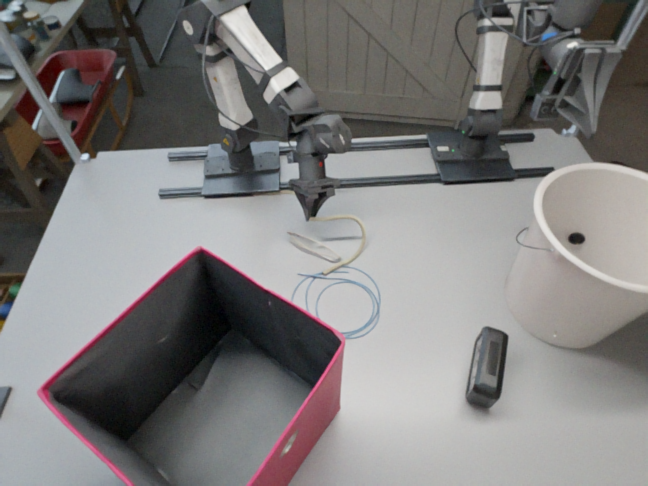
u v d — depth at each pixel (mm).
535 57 2286
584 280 656
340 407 753
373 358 817
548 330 799
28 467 705
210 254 633
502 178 1117
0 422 750
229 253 978
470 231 1012
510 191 1094
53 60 2496
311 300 898
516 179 1122
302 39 2276
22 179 1710
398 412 754
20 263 2006
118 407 645
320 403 574
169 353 701
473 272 939
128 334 594
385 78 2408
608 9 3614
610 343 832
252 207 1068
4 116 1557
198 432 726
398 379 791
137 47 3283
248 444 713
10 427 745
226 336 836
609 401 762
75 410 574
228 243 997
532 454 710
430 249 980
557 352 821
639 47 3210
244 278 613
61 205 1079
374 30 2185
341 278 928
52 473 699
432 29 2160
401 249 981
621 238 829
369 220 1037
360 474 694
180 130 2629
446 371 800
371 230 1017
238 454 704
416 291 910
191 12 781
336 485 684
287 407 749
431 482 686
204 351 798
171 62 3139
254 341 806
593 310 695
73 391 553
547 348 826
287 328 638
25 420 752
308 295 906
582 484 682
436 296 902
